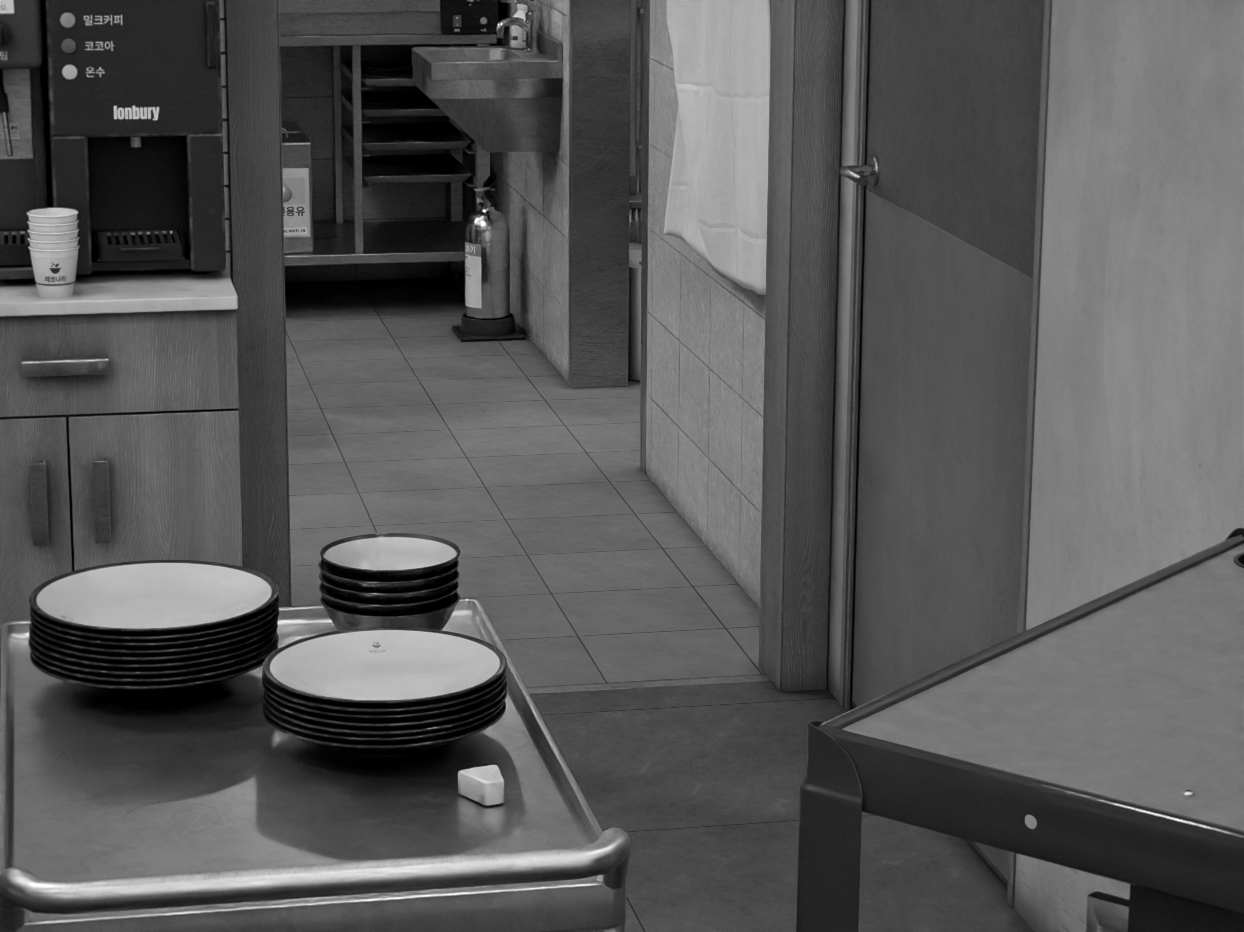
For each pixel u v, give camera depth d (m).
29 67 4.412
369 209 9.488
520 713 2.689
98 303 4.375
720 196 5.715
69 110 4.435
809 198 5.229
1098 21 3.943
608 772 5.017
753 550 6.003
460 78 7.885
